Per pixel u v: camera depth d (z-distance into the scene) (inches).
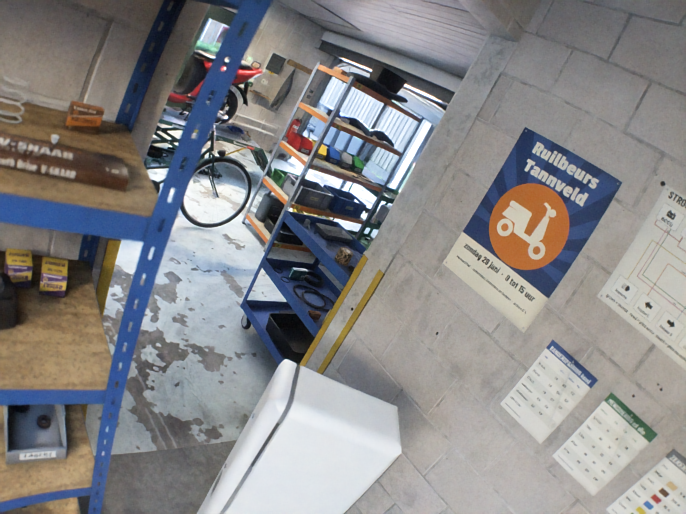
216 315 109.12
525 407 51.55
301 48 274.93
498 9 51.07
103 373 29.01
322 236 102.71
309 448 38.18
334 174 154.39
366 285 74.09
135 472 58.43
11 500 27.96
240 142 196.38
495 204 58.35
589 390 45.95
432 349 63.61
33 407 36.31
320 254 89.93
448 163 64.74
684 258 39.27
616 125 46.41
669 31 41.17
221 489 42.20
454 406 59.40
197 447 70.21
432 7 106.39
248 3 18.71
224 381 89.45
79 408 40.28
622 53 45.54
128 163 27.58
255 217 169.66
